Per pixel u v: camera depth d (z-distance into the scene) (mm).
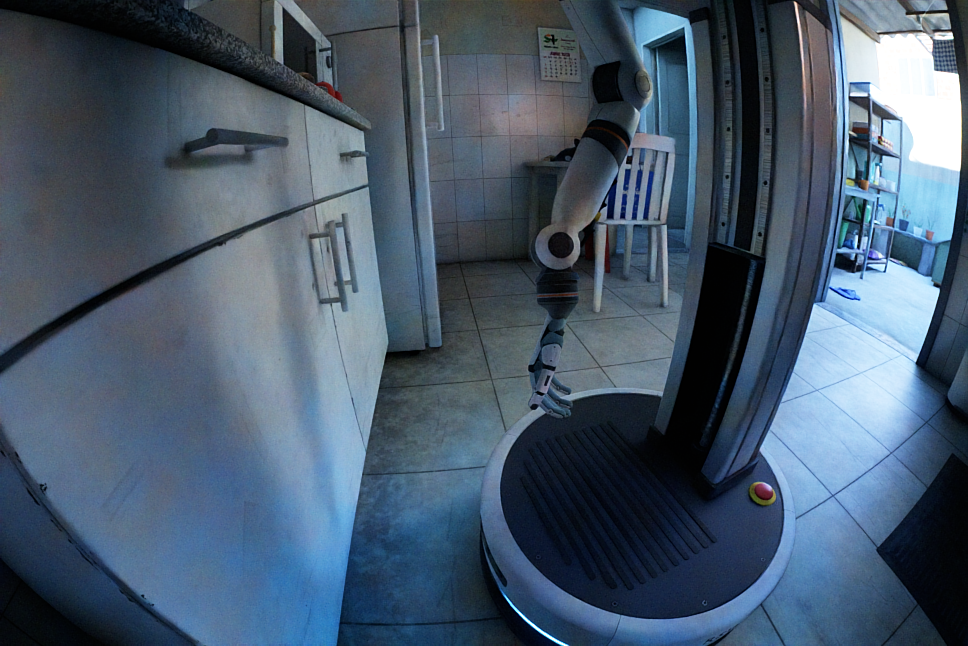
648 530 403
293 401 429
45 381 101
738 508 397
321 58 784
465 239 2615
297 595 320
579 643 317
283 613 278
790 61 214
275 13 481
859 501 504
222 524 232
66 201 115
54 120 95
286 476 373
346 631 484
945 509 309
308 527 401
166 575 151
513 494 496
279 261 421
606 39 430
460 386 1222
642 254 2719
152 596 131
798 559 457
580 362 1312
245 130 321
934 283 1815
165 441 191
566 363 1313
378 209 1179
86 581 121
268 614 251
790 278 297
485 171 2432
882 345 1104
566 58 2116
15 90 63
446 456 922
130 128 157
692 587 311
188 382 228
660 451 537
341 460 591
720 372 499
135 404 168
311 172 545
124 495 141
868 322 1342
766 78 255
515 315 1740
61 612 208
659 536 390
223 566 215
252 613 228
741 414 374
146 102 167
